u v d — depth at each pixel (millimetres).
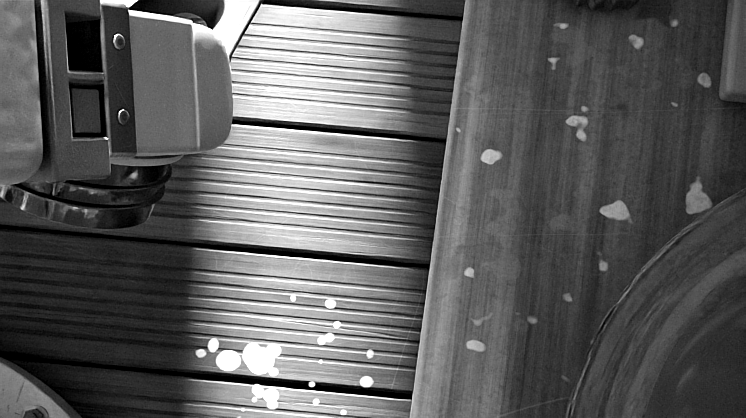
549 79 613
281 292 1402
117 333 1398
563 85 613
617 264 599
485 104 612
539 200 604
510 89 613
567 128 609
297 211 1416
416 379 593
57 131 303
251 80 1441
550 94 612
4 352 1398
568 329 594
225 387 1386
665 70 613
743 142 607
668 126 609
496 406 589
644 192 604
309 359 1390
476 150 608
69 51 324
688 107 610
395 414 1379
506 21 618
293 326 1396
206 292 1403
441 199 606
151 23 339
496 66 615
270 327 1396
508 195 605
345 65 1442
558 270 599
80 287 1406
